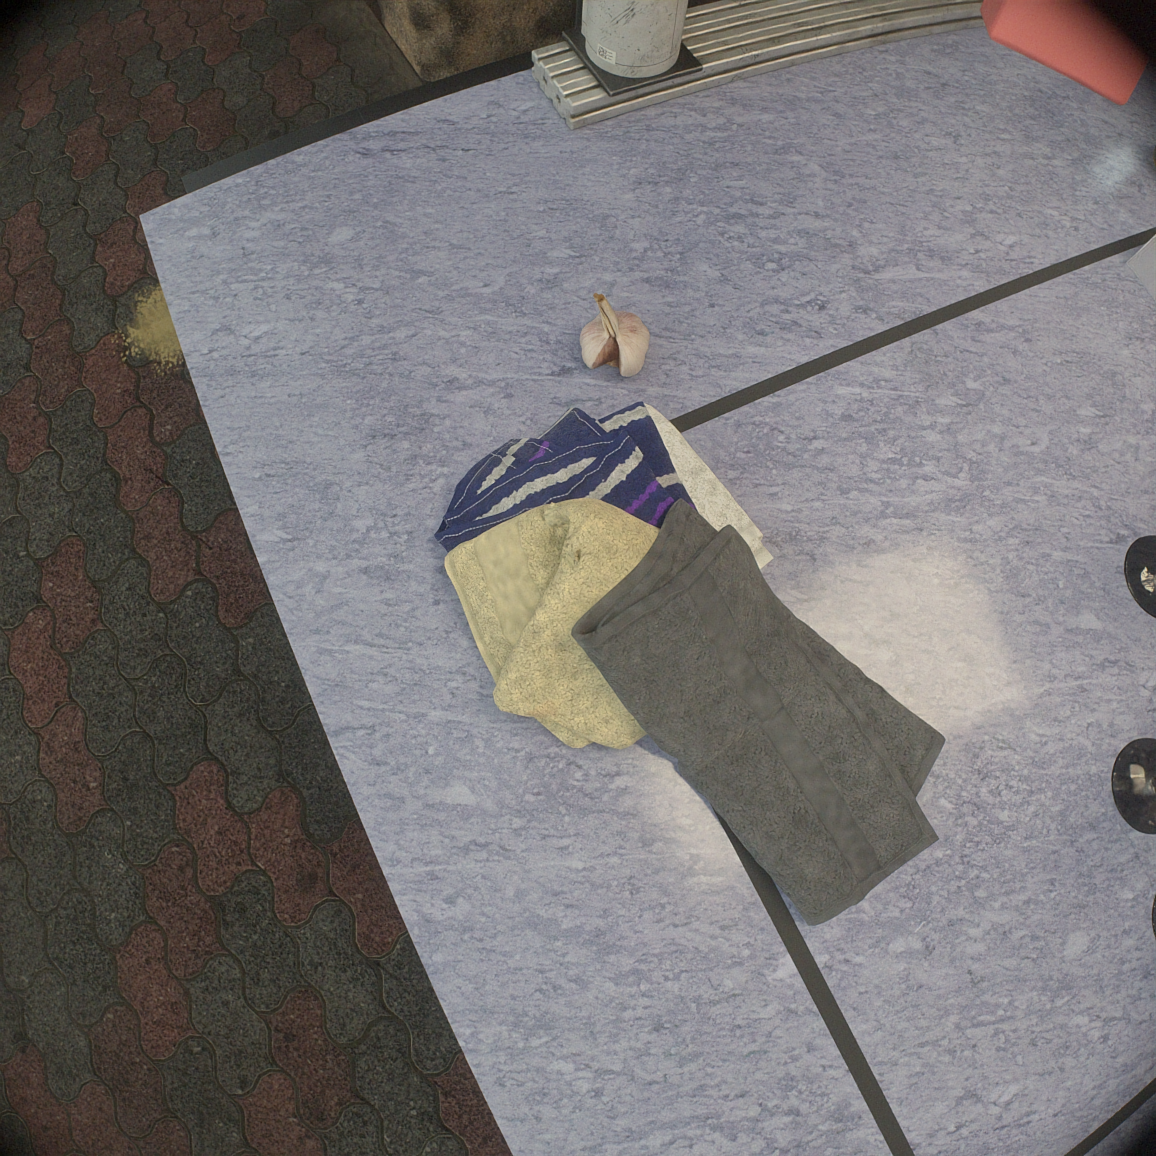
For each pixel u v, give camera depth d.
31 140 1.671
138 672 1.307
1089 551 0.540
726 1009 0.452
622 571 0.437
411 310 0.585
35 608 1.338
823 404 0.568
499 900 0.468
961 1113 0.432
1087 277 0.613
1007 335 0.592
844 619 0.522
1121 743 0.500
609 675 0.438
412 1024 1.159
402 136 0.637
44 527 1.380
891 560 0.535
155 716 1.286
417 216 0.612
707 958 0.460
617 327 0.530
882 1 0.670
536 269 0.598
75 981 1.158
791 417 0.565
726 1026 0.449
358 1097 1.127
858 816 0.469
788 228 0.615
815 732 0.484
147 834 1.231
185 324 0.580
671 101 0.655
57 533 1.377
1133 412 0.575
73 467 1.415
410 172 0.625
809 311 0.592
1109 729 0.503
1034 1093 0.434
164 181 1.619
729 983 0.456
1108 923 0.465
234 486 0.542
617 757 0.494
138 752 1.269
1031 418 0.570
